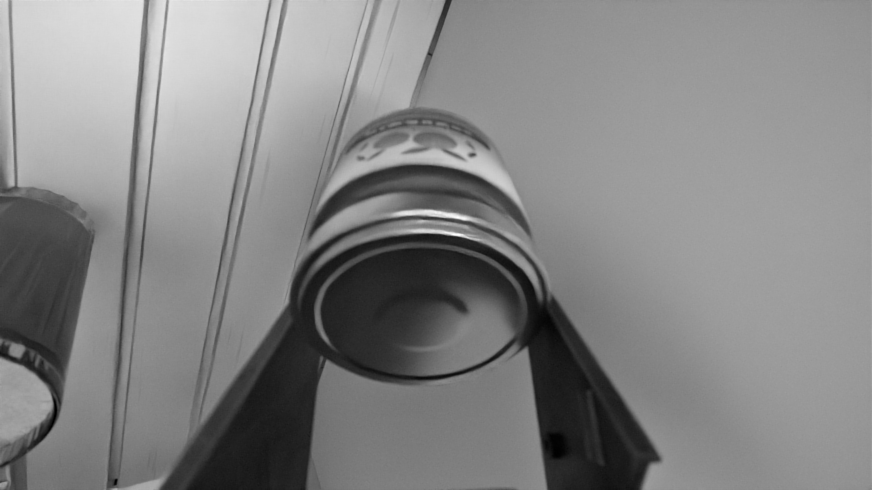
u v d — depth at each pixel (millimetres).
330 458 384
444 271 80
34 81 194
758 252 126
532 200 206
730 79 137
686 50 150
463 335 96
